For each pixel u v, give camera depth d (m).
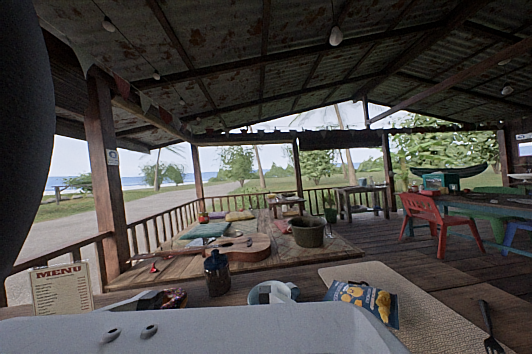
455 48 2.126
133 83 1.365
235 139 2.655
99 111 1.020
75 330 0.072
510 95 2.747
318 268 0.543
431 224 1.954
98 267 0.943
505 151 3.520
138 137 2.537
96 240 0.924
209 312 0.084
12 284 1.514
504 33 1.807
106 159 1.026
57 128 1.577
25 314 0.422
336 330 0.069
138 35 1.061
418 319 0.335
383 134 3.165
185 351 0.060
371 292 0.379
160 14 0.945
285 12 1.203
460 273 0.472
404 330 0.314
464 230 2.081
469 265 1.357
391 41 1.946
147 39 1.110
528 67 2.226
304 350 0.059
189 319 0.078
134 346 0.063
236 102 2.316
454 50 2.149
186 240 1.519
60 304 0.359
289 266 1.031
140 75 1.384
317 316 0.079
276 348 0.061
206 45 1.289
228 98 2.150
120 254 1.044
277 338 0.065
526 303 0.359
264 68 1.692
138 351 0.060
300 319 0.077
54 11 0.840
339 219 2.922
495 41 1.931
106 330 0.072
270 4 1.067
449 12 1.704
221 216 2.271
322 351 0.059
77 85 0.932
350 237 2.092
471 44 2.035
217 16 1.094
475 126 3.434
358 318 0.075
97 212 1.015
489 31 1.781
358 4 1.314
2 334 0.071
